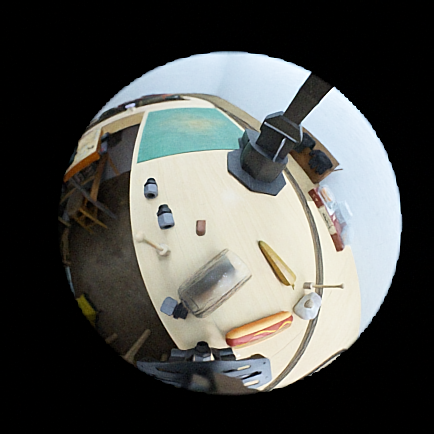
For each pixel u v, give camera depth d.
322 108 0.241
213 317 0.159
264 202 0.286
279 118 0.157
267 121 0.179
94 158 0.297
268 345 0.152
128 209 1.100
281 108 0.416
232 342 0.124
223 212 0.242
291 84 0.261
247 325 0.152
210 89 0.738
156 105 0.427
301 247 0.267
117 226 0.986
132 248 0.973
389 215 0.156
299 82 0.220
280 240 0.256
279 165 0.244
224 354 0.087
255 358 0.071
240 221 0.245
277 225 0.270
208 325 0.151
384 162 0.117
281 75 0.250
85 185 0.828
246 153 0.261
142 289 0.856
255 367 0.057
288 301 0.203
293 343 0.159
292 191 0.346
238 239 0.228
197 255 0.195
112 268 0.807
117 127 0.346
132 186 0.204
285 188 0.339
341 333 0.184
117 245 0.918
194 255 0.194
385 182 0.145
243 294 0.189
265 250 0.219
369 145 0.152
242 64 0.330
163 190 0.223
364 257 0.292
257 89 0.440
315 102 0.085
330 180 0.391
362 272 0.298
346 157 0.277
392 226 0.144
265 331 0.141
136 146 0.250
